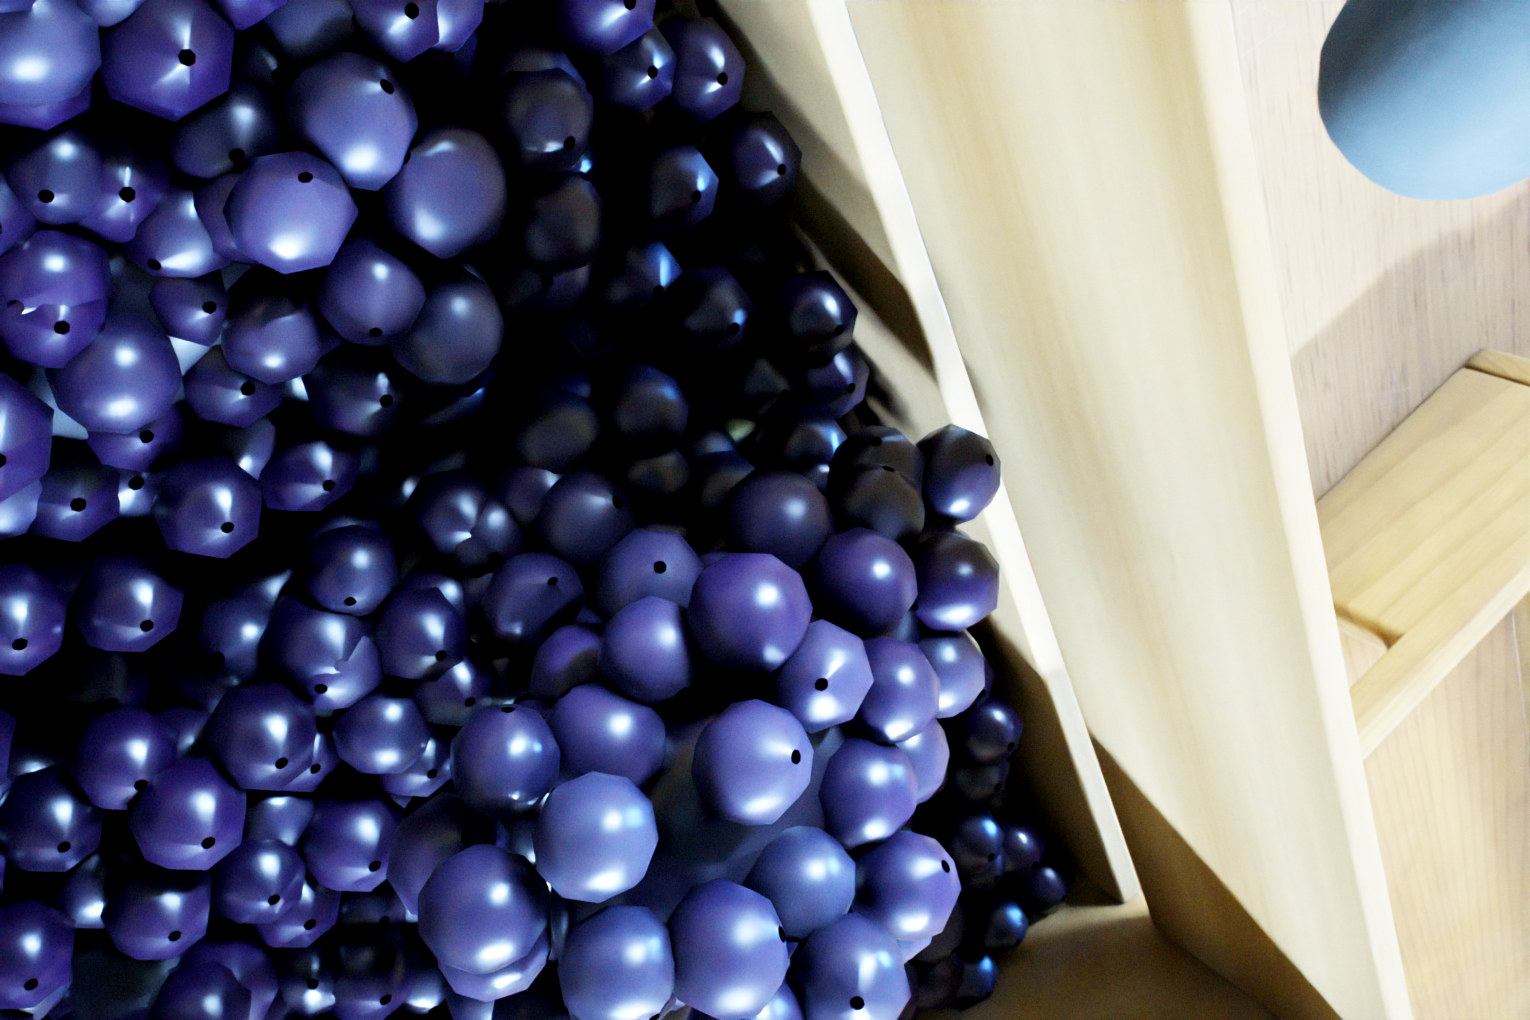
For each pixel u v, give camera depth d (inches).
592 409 9.16
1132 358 8.30
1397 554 17.51
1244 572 8.77
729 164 9.25
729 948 7.17
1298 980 11.81
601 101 8.58
